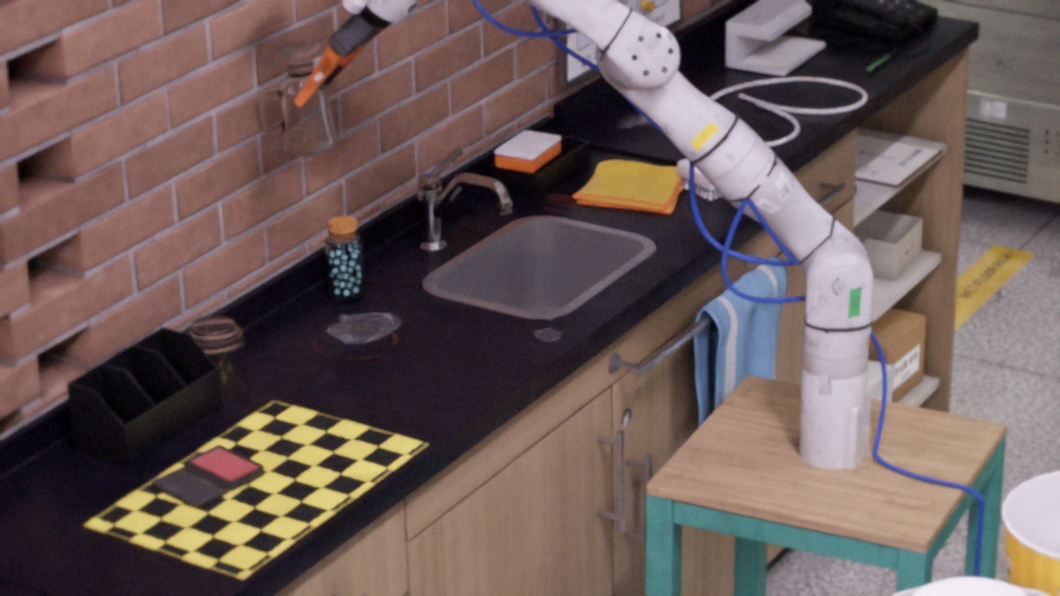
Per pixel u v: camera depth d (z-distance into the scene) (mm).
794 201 3443
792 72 4627
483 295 3918
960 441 3624
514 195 4098
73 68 3222
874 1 4876
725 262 3439
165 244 3469
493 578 3557
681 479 3535
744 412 3719
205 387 3376
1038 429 5256
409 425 3365
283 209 3700
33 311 3255
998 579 4704
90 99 3265
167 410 3312
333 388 3468
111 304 3395
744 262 4066
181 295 3531
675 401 3951
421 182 3854
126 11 3291
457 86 4044
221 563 3037
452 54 4010
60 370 3395
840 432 3531
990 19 6063
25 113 3159
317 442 3319
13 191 3172
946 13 6120
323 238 3804
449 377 3495
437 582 3422
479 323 3654
